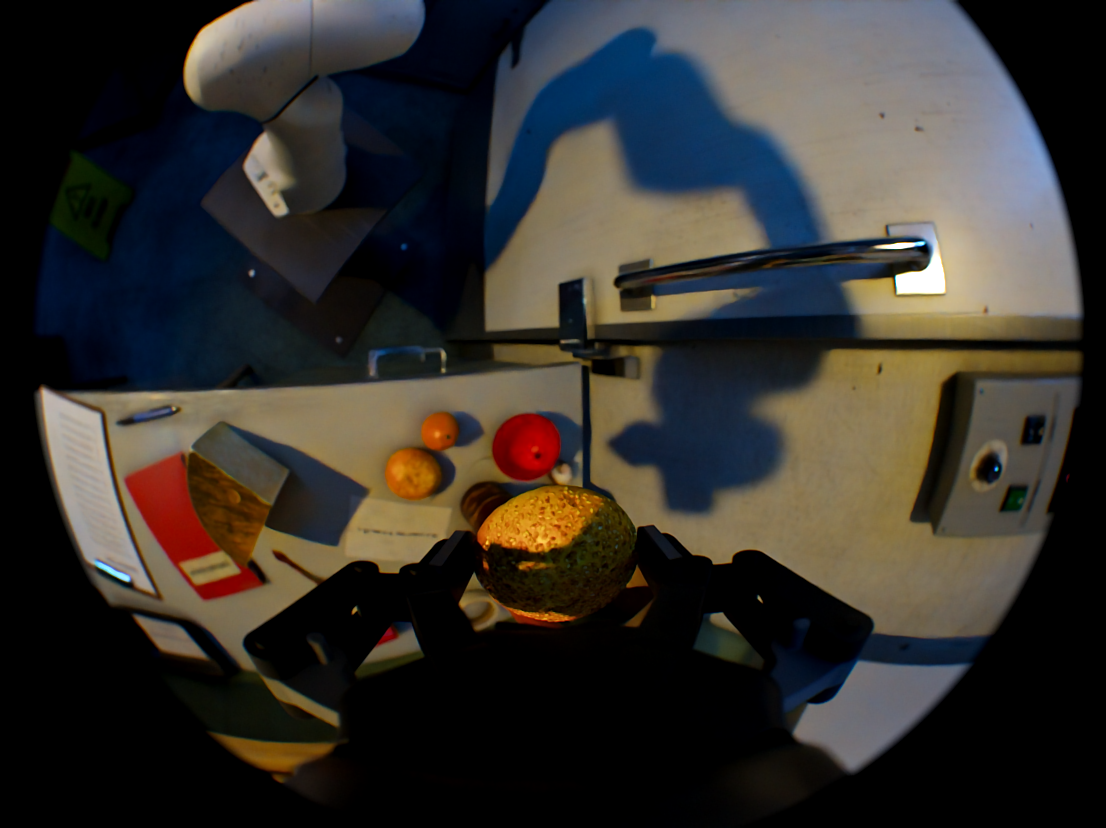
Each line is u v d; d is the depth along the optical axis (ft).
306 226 1.228
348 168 1.342
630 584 1.381
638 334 1.362
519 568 0.281
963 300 0.298
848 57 0.377
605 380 1.935
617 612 1.446
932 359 0.513
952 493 0.277
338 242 1.365
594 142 1.502
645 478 1.682
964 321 0.299
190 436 0.511
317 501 0.864
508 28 2.366
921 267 0.406
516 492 1.482
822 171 0.650
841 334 0.680
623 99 1.295
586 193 1.585
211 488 0.404
